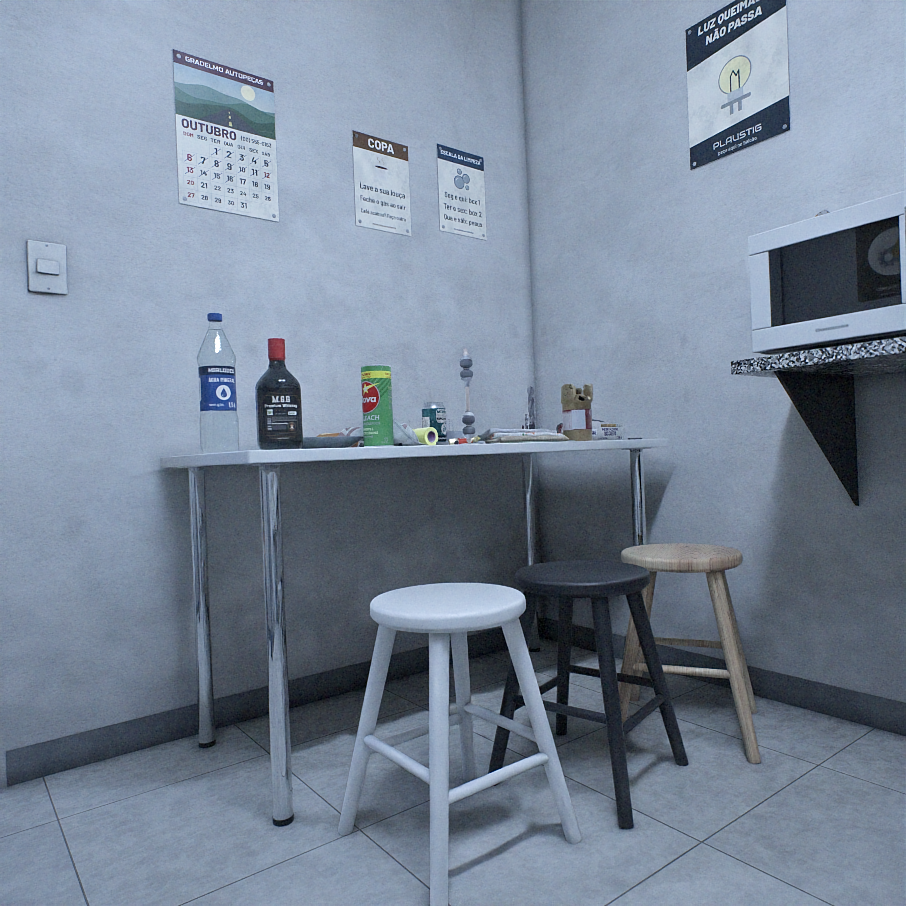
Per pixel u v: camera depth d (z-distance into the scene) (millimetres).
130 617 1714
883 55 1620
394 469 2201
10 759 1554
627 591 1374
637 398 2215
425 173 2302
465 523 2374
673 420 2110
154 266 1767
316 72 2062
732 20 1914
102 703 1672
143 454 1741
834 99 1709
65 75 1653
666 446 2034
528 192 2585
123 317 1719
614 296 2276
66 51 1656
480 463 2421
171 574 1776
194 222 1832
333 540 2062
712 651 2030
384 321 2190
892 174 1613
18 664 1568
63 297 1640
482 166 2454
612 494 2310
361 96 2156
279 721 1333
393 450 1446
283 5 2002
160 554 1761
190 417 1814
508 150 2537
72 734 1631
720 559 1591
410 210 2261
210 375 1540
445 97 2361
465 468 2379
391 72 2227
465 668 1411
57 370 1629
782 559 1852
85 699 1650
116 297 1711
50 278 1615
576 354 2419
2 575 1553
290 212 2001
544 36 2493
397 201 2227
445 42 2366
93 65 1691
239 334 1900
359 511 2119
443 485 2319
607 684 1335
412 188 2268
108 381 1695
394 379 2208
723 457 1980
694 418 2052
